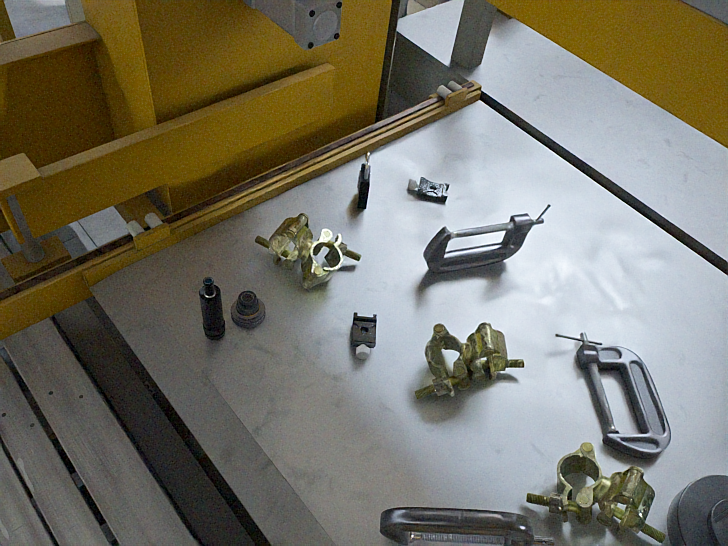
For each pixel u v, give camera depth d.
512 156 1.327
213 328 0.939
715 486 0.863
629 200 1.293
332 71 1.166
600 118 1.444
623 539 0.838
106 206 1.021
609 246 1.187
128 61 1.018
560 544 0.825
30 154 1.177
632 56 0.772
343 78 1.282
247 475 0.844
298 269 1.072
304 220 1.017
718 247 1.210
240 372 0.936
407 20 1.630
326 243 1.065
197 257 1.066
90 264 1.006
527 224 1.059
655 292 1.125
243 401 0.907
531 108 1.439
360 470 0.860
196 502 0.984
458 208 1.209
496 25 1.665
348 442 0.884
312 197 1.186
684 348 1.052
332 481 0.847
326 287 1.054
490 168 1.294
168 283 1.025
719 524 0.818
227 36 1.030
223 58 1.053
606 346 1.010
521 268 1.128
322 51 1.194
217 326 0.938
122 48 1.012
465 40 1.477
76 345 1.136
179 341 0.959
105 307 0.992
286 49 1.132
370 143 1.274
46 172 0.918
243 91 1.129
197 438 0.873
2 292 0.949
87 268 1.005
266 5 0.958
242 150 1.144
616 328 1.064
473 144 1.339
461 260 1.096
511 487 0.868
